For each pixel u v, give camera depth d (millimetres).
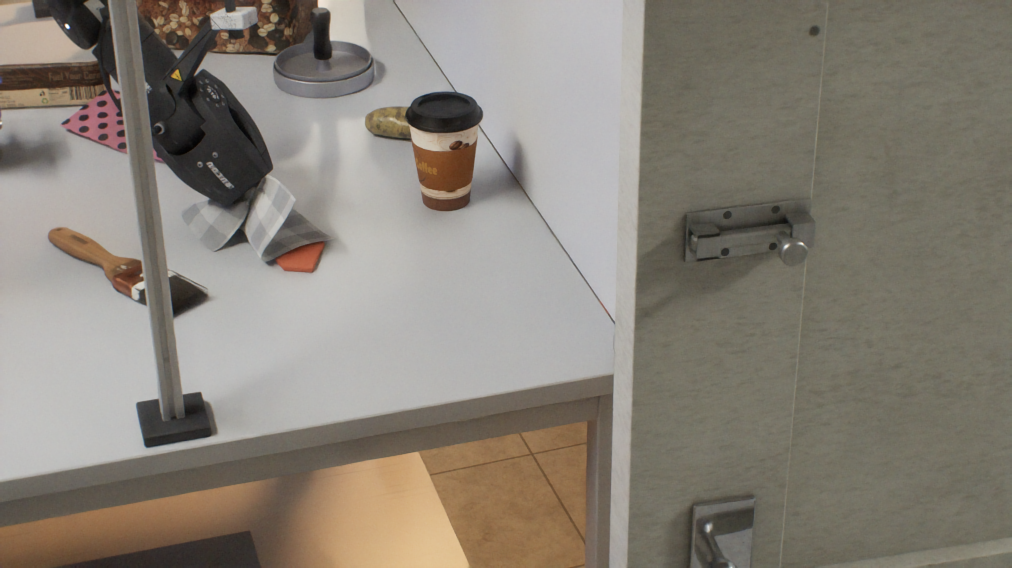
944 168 1052
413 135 1937
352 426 1628
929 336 1111
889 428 1141
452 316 1778
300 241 1898
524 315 1779
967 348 1123
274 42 2343
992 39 1017
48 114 2205
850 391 1119
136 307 1798
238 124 1879
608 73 1667
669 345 1053
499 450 3030
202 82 1851
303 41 2404
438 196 1963
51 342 1741
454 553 2427
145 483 1603
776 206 1020
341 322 1770
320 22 2244
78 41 1841
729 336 1060
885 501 1170
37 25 2462
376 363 1704
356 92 2256
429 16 2334
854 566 1186
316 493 2547
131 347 1732
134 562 2199
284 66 2297
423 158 1940
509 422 1691
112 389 1668
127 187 2031
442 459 3008
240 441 1599
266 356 1716
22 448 1587
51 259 1886
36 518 1587
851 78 1008
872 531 1181
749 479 1117
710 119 985
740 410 1089
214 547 2224
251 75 2306
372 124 2127
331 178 2046
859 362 1109
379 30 2436
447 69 2283
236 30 1788
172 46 2375
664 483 1104
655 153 988
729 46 966
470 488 2937
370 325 1765
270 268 1865
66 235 1897
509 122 2032
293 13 2322
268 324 1768
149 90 1834
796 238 1000
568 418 1709
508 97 2020
